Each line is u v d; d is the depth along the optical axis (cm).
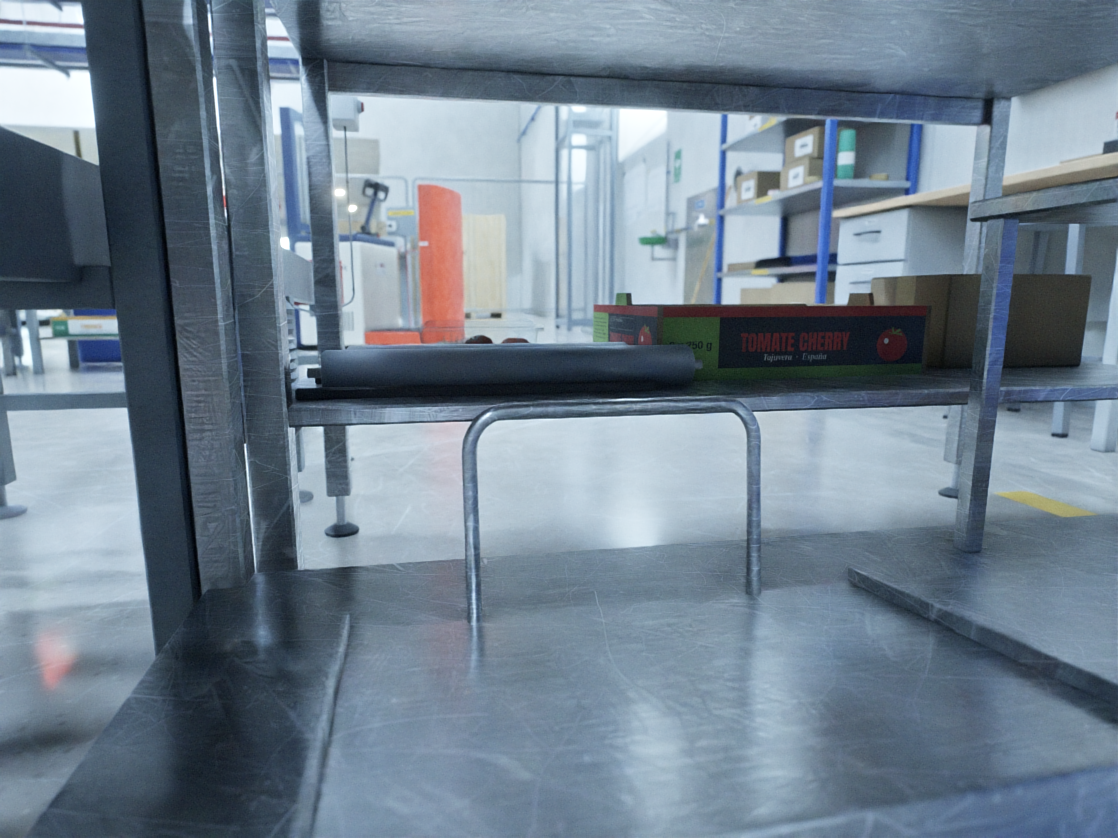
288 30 96.5
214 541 62.0
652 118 854.4
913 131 338.5
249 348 66.4
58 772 61.0
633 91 118.5
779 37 99.4
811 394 79.2
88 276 56.6
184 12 54.4
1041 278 104.6
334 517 131.3
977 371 68.7
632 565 68.1
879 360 95.9
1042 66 112.1
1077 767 27.5
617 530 123.8
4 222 46.2
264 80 63.5
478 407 72.3
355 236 506.8
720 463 173.2
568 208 813.6
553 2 87.5
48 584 100.8
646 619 54.6
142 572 105.2
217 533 61.9
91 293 56.9
